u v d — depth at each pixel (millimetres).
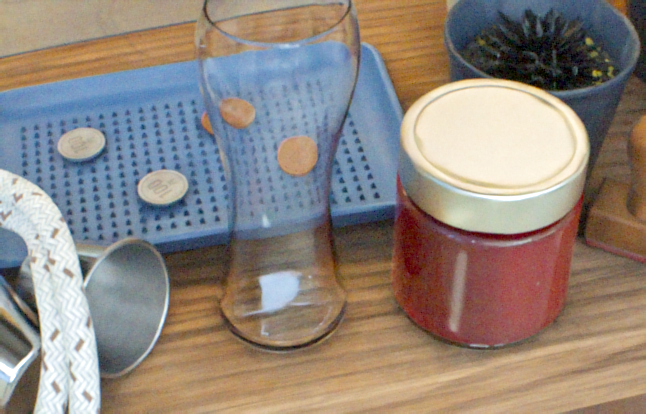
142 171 611
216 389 535
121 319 549
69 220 583
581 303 583
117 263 545
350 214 587
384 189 615
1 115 625
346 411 545
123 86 642
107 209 592
